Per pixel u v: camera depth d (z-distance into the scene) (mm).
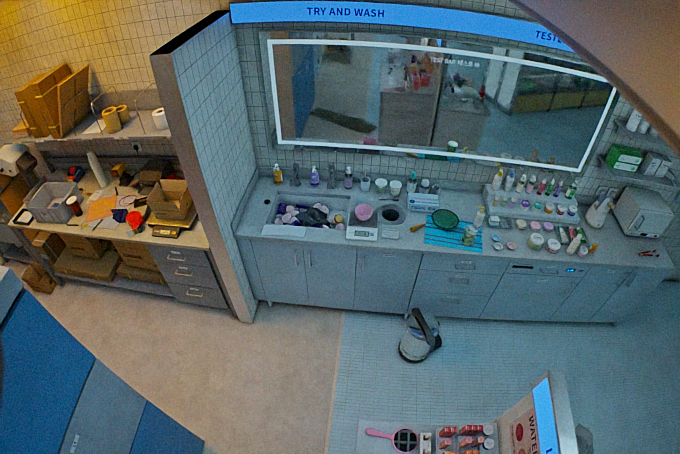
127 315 2811
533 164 2286
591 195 2437
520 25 1635
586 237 2235
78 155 2686
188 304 2917
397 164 2483
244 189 2406
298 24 1848
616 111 1923
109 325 2731
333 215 2582
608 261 2098
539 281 2306
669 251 2736
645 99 195
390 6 1675
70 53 1996
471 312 2654
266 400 2383
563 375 961
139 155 2612
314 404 2373
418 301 2607
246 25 1868
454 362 2584
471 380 2477
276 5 1722
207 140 1759
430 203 2373
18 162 2285
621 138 2051
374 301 2662
